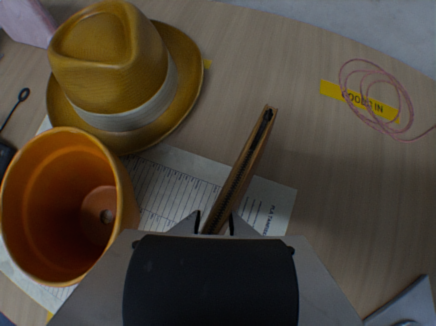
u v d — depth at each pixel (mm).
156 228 287
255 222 286
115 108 278
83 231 273
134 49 237
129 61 235
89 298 61
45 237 208
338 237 276
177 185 303
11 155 314
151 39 274
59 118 331
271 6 394
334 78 349
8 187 179
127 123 307
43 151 204
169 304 53
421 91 344
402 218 278
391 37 339
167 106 331
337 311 58
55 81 350
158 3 414
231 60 361
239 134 322
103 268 78
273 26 385
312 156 310
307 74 351
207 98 340
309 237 278
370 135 318
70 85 255
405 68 360
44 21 298
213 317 51
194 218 178
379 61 363
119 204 167
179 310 52
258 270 59
